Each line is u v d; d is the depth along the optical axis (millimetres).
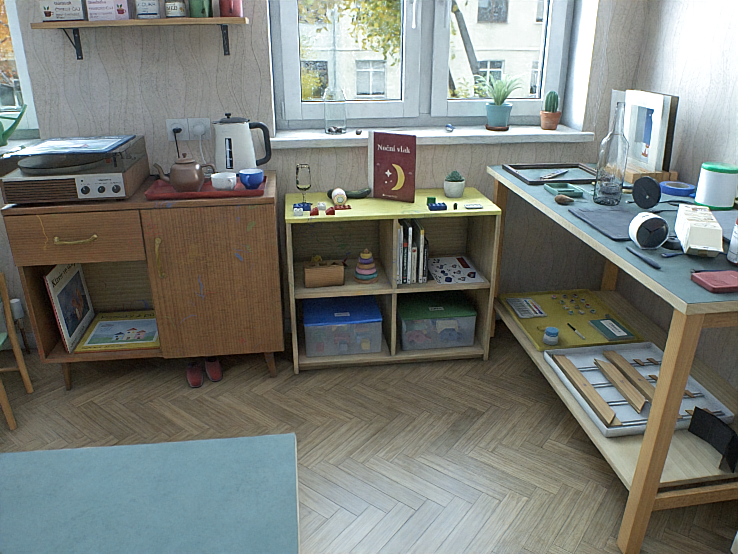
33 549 601
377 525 1594
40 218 1869
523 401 2130
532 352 2067
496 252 2208
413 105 2484
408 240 2190
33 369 2331
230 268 2023
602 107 2409
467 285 2250
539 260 2655
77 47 2065
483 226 2307
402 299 2471
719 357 1981
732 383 1922
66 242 1867
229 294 2060
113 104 2162
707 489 1452
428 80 2472
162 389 2207
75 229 1899
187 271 2007
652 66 2265
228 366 2361
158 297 2031
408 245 2198
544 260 2659
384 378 2278
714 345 2004
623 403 1760
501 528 1579
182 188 1949
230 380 2266
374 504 1666
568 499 1675
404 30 2361
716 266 1338
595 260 2693
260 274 2046
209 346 2131
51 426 1989
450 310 2373
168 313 2059
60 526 632
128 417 2043
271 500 673
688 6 2024
